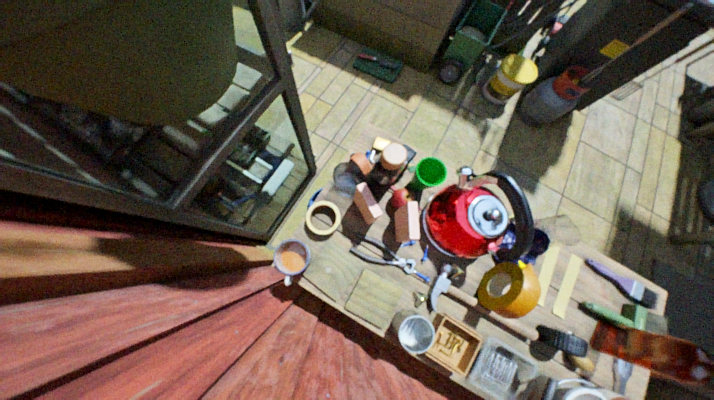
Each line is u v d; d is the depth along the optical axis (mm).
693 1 719
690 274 1301
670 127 1589
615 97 1089
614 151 1522
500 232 441
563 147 1521
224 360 268
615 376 482
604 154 1513
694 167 1501
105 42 119
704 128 1473
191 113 227
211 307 362
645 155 1524
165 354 233
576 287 536
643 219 1392
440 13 1239
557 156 1501
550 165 1482
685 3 733
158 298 314
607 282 540
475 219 445
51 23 98
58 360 157
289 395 274
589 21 1171
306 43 1721
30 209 297
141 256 338
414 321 511
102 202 357
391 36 1533
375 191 512
